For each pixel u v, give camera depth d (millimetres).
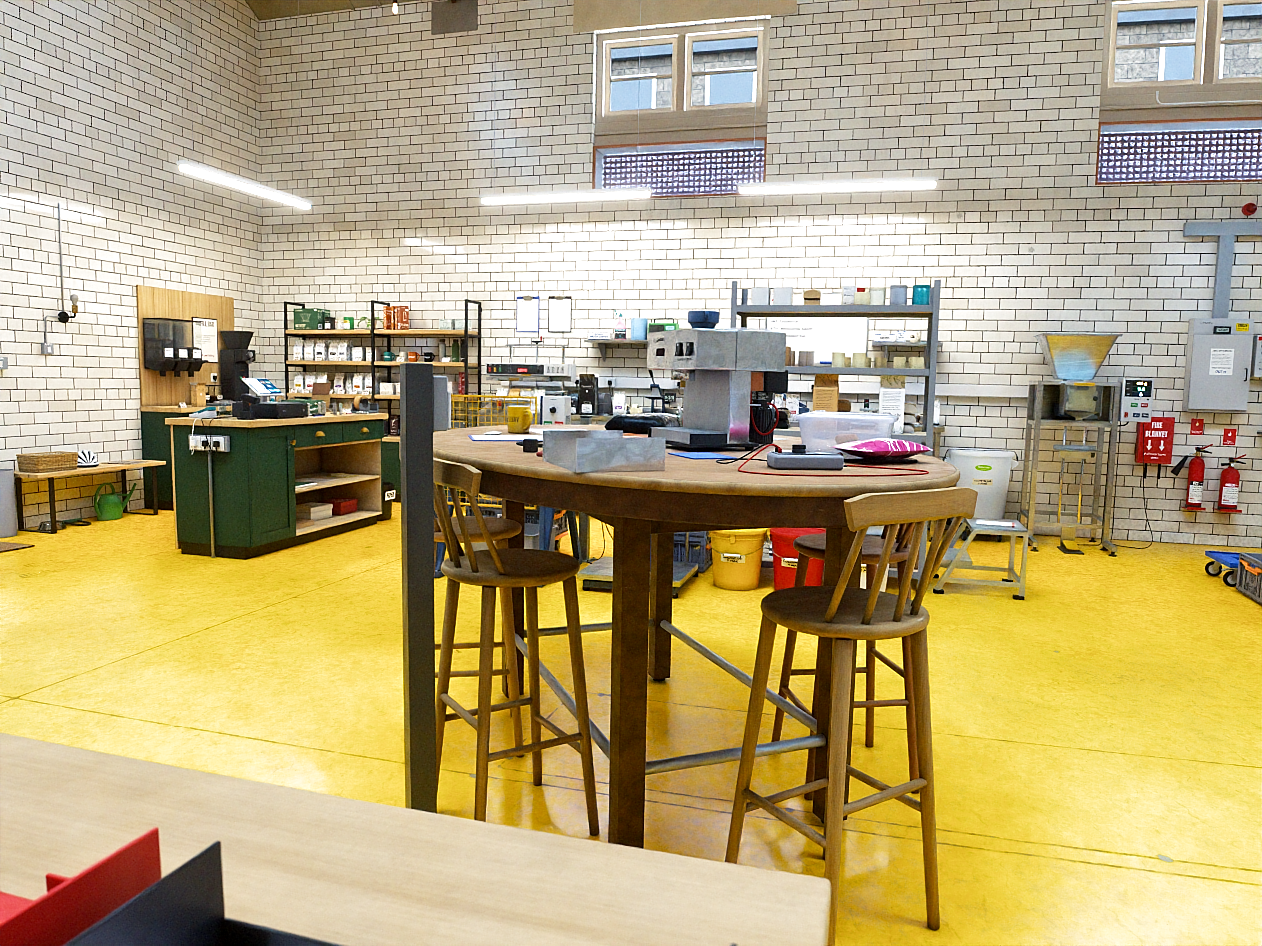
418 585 1942
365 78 8270
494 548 2035
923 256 7084
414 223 8284
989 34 6777
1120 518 6881
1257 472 6580
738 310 5114
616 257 7783
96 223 6862
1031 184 6809
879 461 2138
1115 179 6865
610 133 7717
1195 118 6492
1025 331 6933
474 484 1948
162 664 3475
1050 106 6713
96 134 6807
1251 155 6593
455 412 8367
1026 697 3308
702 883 491
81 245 6740
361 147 8355
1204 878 2065
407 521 1918
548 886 485
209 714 2975
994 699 3282
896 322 7195
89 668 3399
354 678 3377
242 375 8288
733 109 7441
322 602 4505
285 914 452
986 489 6625
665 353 2450
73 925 373
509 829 547
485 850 521
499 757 2083
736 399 2384
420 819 556
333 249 8549
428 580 1950
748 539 4902
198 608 4326
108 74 6875
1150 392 6216
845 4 7043
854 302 4987
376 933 439
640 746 2058
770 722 3026
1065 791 2526
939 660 3749
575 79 7717
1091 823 2336
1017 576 5033
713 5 7324
